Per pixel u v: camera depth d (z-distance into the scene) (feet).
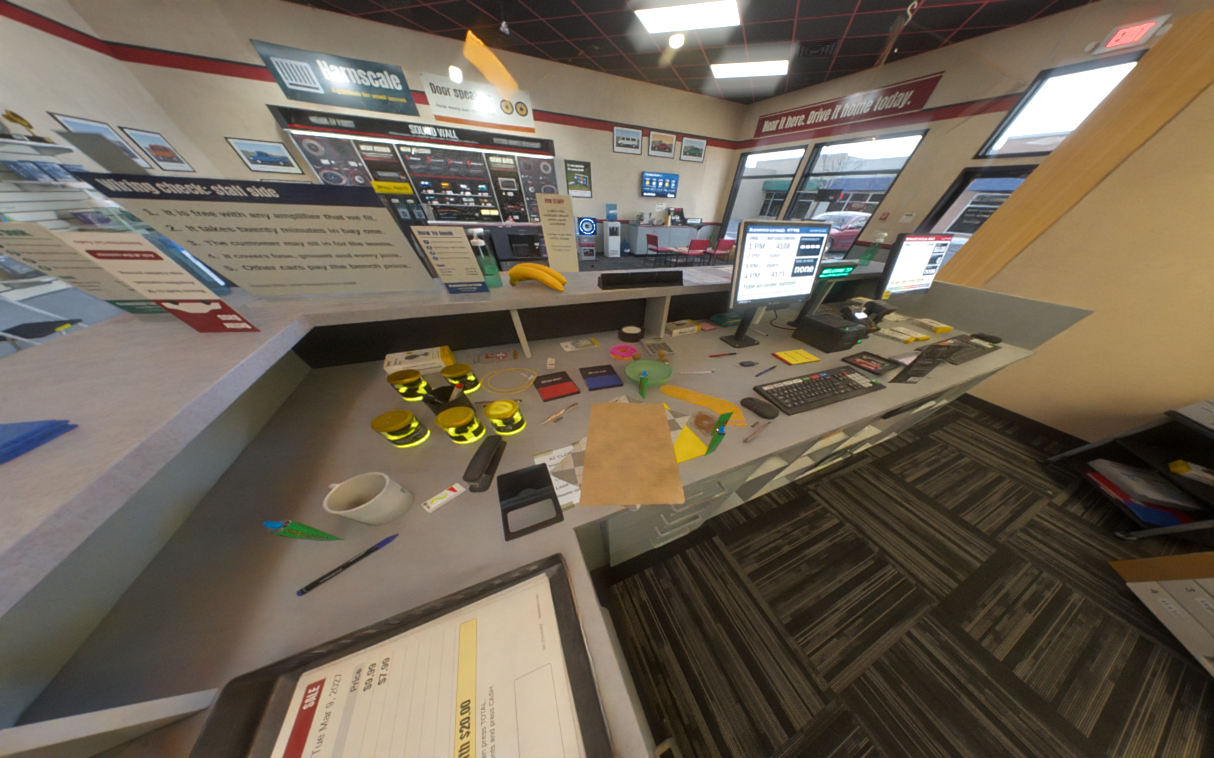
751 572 3.758
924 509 4.683
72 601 1.115
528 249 19.837
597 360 3.196
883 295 4.008
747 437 2.216
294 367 2.596
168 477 1.511
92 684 1.014
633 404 2.504
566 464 1.935
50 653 1.037
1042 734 2.688
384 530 1.514
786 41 11.920
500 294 2.627
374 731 0.936
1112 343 5.325
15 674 0.966
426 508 1.590
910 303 5.048
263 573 1.323
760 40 11.953
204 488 1.644
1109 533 4.472
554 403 2.502
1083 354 5.637
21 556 0.719
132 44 10.583
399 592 1.286
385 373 2.778
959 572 3.878
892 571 3.850
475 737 0.935
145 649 1.095
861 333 3.471
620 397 2.546
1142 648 3.271
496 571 1.375
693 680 2.884
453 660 1.086
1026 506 4.824
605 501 1.710
